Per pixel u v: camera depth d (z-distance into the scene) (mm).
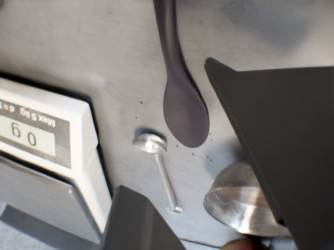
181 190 380
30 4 220
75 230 439
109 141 342
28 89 286
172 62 203
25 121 292
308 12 162
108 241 91
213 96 240
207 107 252
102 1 201
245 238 416
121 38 223
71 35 235
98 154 375
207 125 258
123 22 210
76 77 274
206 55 212
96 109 303
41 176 311
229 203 314
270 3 166
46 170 327
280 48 188
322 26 165
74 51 248
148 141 287
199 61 218
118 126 313
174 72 213
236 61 207
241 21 182
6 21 242
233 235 450
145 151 335
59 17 223
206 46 206
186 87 228
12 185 372
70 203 334
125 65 243
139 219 106
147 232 103
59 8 216
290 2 161
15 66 290
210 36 198
